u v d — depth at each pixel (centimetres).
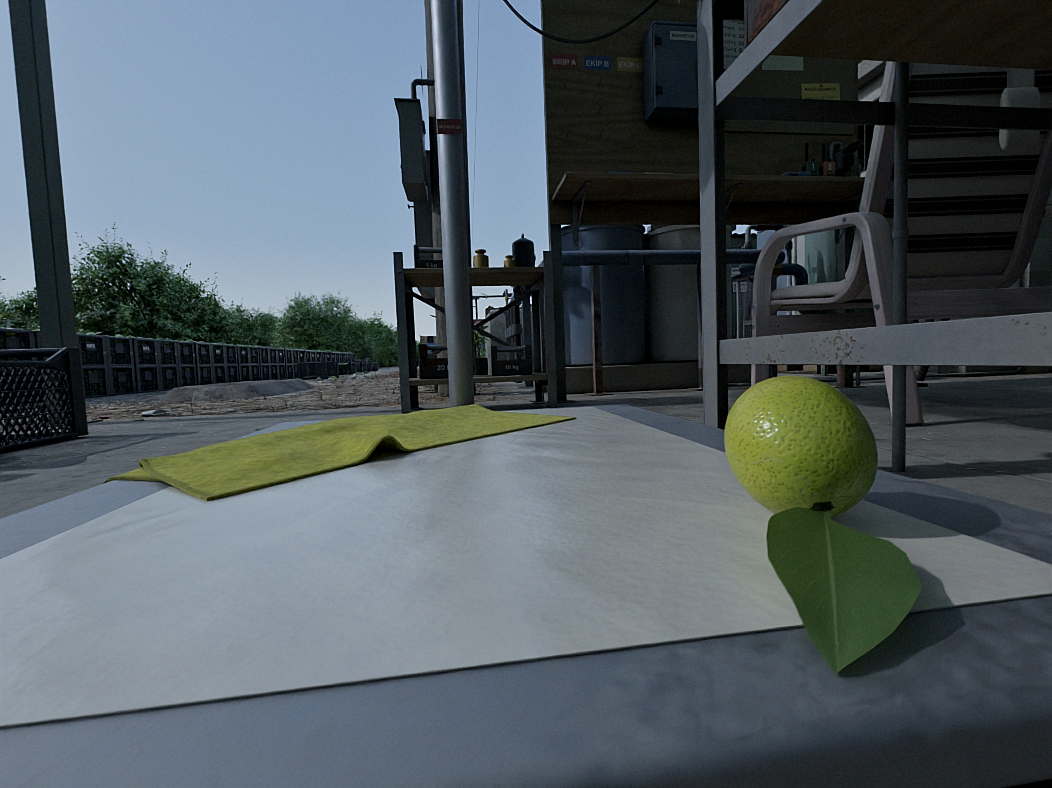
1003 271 135.8
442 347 184.6
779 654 11.2
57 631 13.2
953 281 134.6
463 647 11.8
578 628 12.4
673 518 20.4
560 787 8.2
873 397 179.1
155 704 10.2
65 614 14.1
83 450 124.4
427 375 179.1
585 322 257.4
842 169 214.3
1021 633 11.6
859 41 57.7
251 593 15.0
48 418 139.4
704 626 12.3
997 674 10.2
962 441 93.1
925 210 128.8
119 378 460.8
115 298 1197.0
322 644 12.1
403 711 9.8
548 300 177.4
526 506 22.8
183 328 1184.0
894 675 10.3
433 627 12.7
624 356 257.2
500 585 14.9
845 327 179.1
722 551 16.8
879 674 10.4
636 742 8.8
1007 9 53.1
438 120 67.0
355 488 27.4
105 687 10.8
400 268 169.4
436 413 55.5
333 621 13.2
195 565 17.4
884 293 116.9
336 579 15.8
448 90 67.0
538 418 54.6
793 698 9.8
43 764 8.8
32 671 11.5
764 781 8.5
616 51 202.4
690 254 242.0
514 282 198.1
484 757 8.6
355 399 268.7
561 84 199.9
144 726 9.7
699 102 67.8
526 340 338.1
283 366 875.2
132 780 8.4
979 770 9.2
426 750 8.8
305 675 10.9
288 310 2034.0
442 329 264.0
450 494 25.4
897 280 71.2
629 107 204.4
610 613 13.1
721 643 11.7
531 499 23.9
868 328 42.0
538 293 208.4
